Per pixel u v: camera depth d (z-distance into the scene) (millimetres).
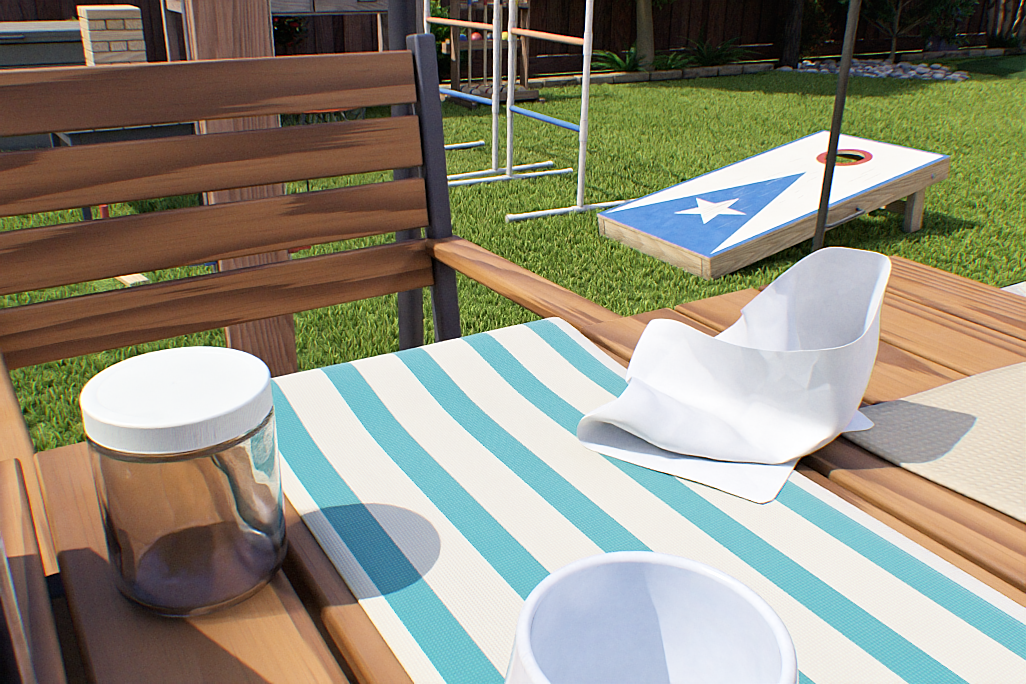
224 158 976
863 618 373
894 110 6344
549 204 3784
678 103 6495
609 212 3403
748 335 492
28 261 892
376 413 526
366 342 2400
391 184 1088
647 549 415
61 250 906
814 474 479
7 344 895
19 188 876
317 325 2546
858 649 357
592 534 425
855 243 3395
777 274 3029
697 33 8694
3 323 890
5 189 869
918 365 609
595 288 2850
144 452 333
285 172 1015
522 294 964
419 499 449
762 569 402
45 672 341
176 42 5389
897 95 6889
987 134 5514
